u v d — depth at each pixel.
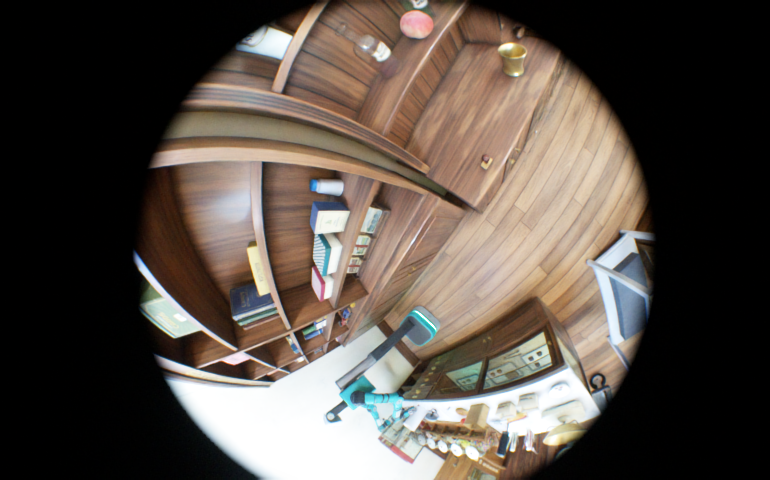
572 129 0.353
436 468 0.547
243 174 0.224
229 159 0.090
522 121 0.238
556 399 0.205
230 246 0.297
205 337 0.220
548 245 0.775
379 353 1.154
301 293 0.675
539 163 0.675
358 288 0.902
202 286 0.200
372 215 0.660
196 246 0.187
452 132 0.408
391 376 1.631
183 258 0.126
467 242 1.272
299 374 1.142
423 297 1.737
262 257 0.239
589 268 0.516
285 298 0.602
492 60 0.176
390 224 0.677
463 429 0.580
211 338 0.239
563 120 0.374
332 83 0.205
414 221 0.611
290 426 0.608
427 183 0.965
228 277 0.334
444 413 0.704
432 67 0.275
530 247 0.889
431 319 1.581
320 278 0.576
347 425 0.889
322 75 0.172
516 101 0.217
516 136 0.273
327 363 1.428
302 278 0.692
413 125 0.486
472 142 0.376
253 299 0.370
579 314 0.572
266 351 0.670
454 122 0.388
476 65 0.224
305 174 0.374
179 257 0.110
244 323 0.332
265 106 0.094
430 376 1.238
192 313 0.122
